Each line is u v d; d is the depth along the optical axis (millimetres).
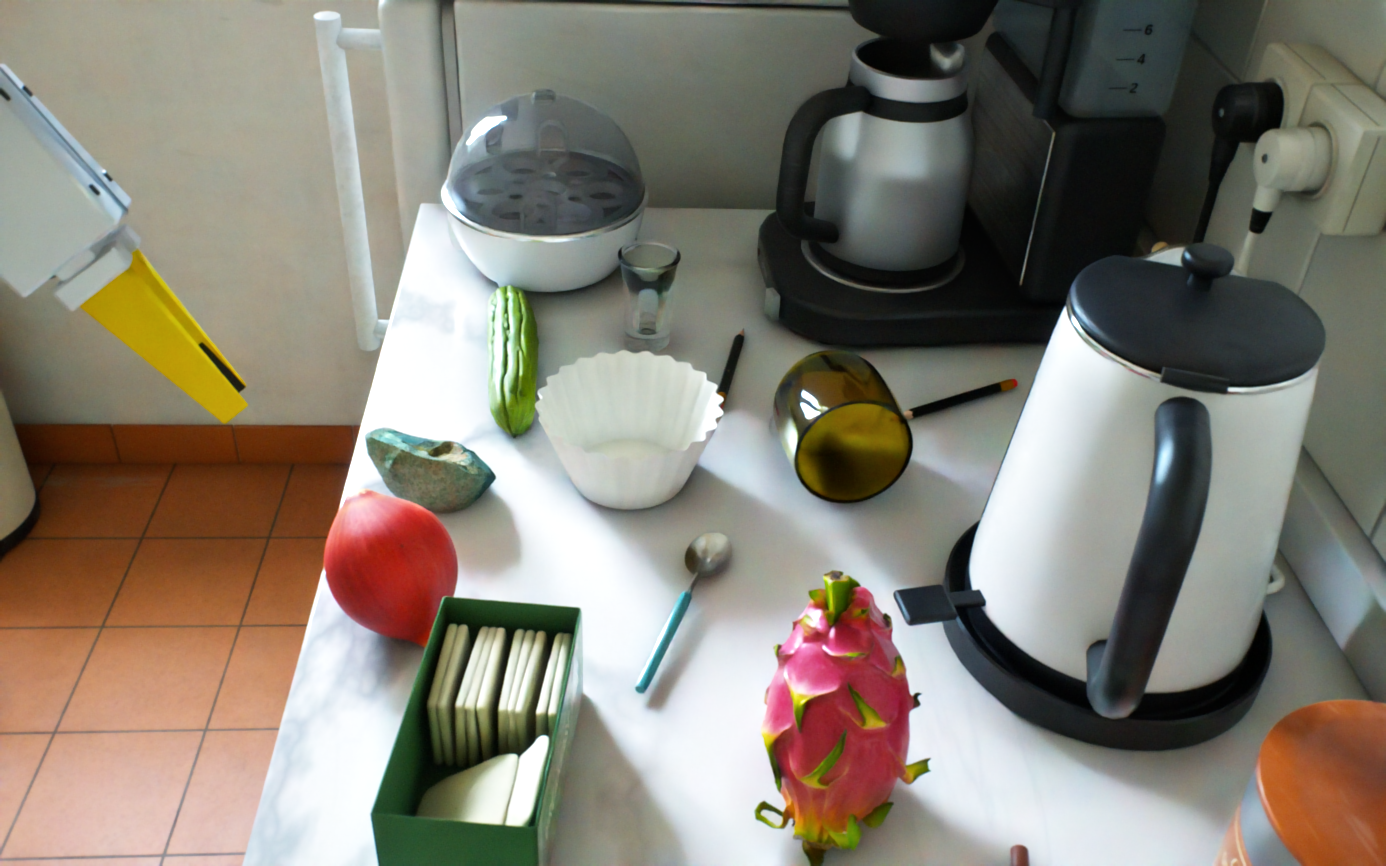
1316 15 820
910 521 834
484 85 1135
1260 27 890
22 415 2213
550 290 1029
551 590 768
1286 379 598
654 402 881
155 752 1783
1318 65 782
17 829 1678
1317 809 515
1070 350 636
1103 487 634
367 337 1320
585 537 808
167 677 1890
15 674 1884
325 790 648
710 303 1040
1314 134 738
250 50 1866
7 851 1652
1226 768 685
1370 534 759
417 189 1189
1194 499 553
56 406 2206
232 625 1978
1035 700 693
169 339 623
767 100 1156
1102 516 640
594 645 734
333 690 700
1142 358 599
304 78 1894
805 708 617
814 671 622
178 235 2031
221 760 1776
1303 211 768
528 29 1108
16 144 565
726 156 1185
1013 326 991
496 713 655
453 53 1129
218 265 2065
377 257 2070
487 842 570
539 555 792
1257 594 674
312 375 2195
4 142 564
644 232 1132
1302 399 613
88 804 1712
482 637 667
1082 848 641
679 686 713
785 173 937
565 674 651
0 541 2069
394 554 693
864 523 830
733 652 735
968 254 1050
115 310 607
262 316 2123
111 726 1816
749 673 723
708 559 794
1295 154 735
